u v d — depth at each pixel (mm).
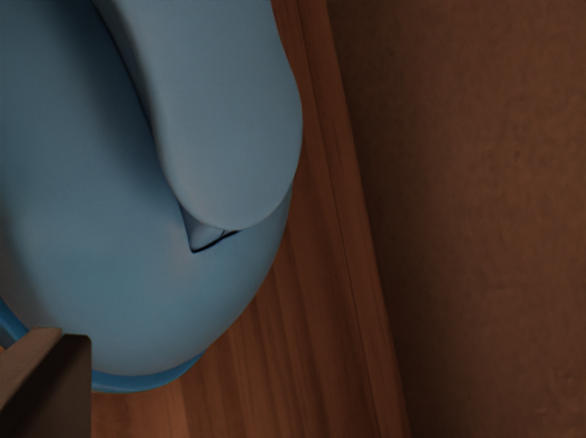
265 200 261
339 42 432
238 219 257
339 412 345
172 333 276
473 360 380
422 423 402
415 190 400
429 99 393
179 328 275
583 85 338
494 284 371
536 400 358
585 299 340
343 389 348
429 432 399
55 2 271
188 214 266
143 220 264
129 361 279
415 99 399
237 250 276
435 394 396
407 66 401
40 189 260
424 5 393
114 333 270
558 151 347
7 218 262
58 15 270
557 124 347
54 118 263
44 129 263
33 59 266
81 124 264
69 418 70
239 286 281
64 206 261
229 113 254
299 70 370
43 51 266
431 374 397
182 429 318
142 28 245
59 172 261
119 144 265
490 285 372
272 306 343
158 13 247
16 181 261
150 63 246
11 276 269
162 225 265
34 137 262
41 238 260
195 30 251
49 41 267
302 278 351
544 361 355
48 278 263
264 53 262
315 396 342
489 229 372
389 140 411
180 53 249
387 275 415
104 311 266
